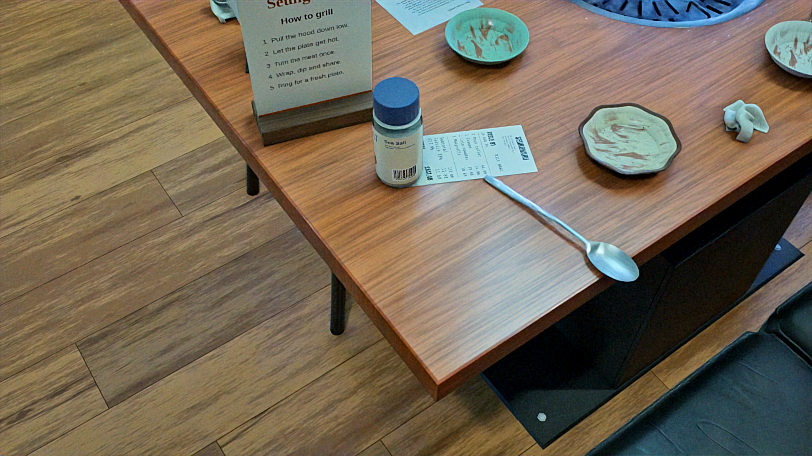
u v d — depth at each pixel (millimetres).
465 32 1095
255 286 1722
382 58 1072
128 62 2172
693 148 975
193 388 1570
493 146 971
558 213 908
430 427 1526
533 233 889
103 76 2135
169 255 1770
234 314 1677
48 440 1499
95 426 1517
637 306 1373
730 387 1080
